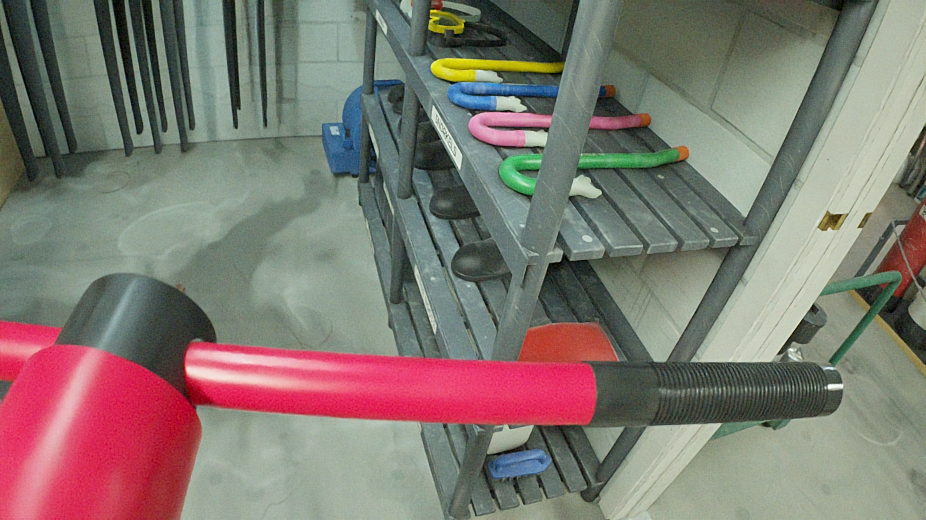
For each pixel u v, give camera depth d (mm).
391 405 245
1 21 1794
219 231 2012
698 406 264
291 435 1394
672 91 981
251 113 2518
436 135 1644
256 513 1204
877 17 553
